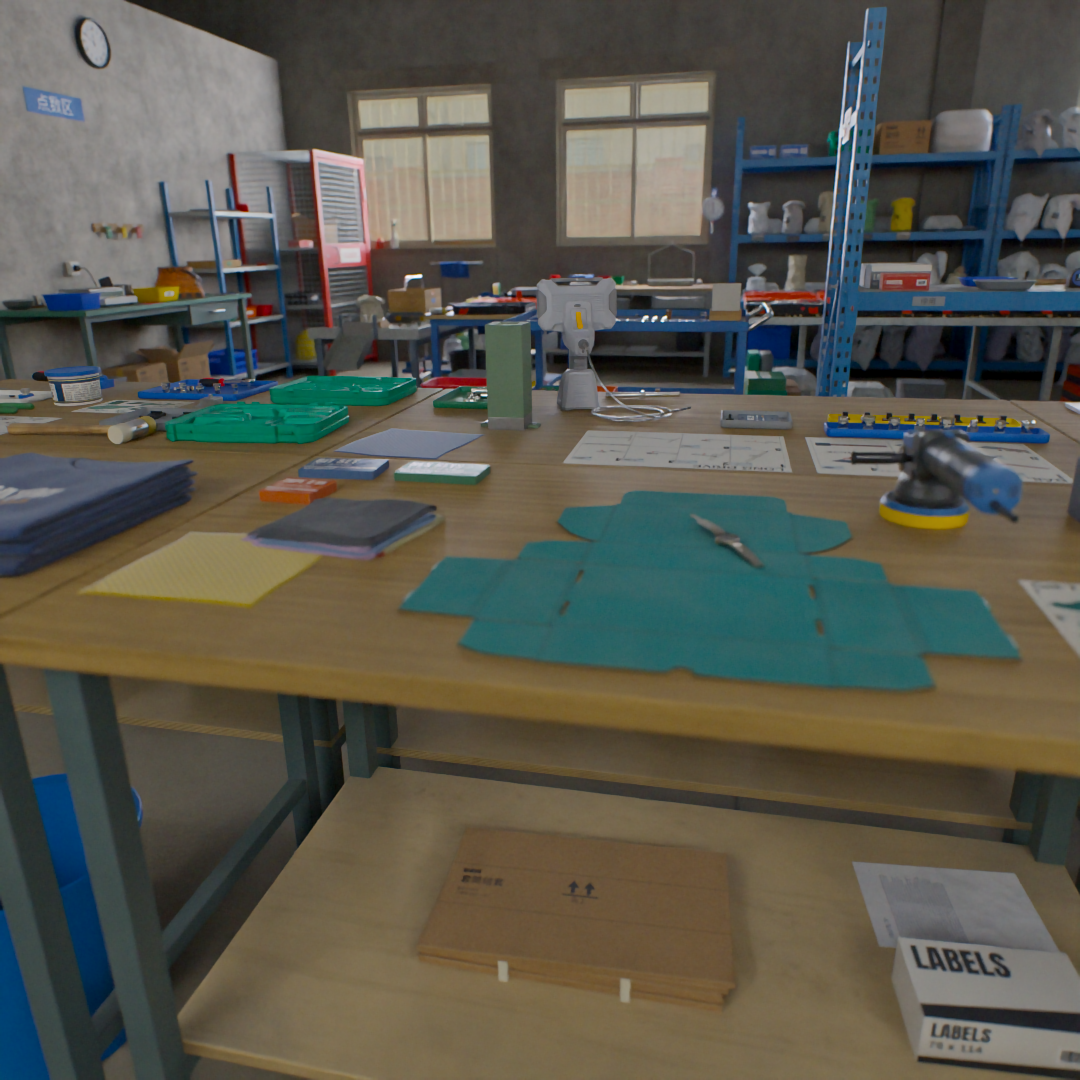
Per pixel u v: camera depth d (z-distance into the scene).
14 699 1.828
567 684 0.676
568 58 7.454
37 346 5.414
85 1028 1.031
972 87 6.820
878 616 0.782
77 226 5.686
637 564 0.917
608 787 1.859
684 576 0.882
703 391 3.649
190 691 1.850
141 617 0.812
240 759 1.982
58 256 5.541
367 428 1.648
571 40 7.409
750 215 7.045
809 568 0.899
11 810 0.902
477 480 1.240
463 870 1.236
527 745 1.631
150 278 6.427
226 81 7.229
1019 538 0.985
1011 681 0.670
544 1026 1.046
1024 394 6.355
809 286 7.338
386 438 1.544
